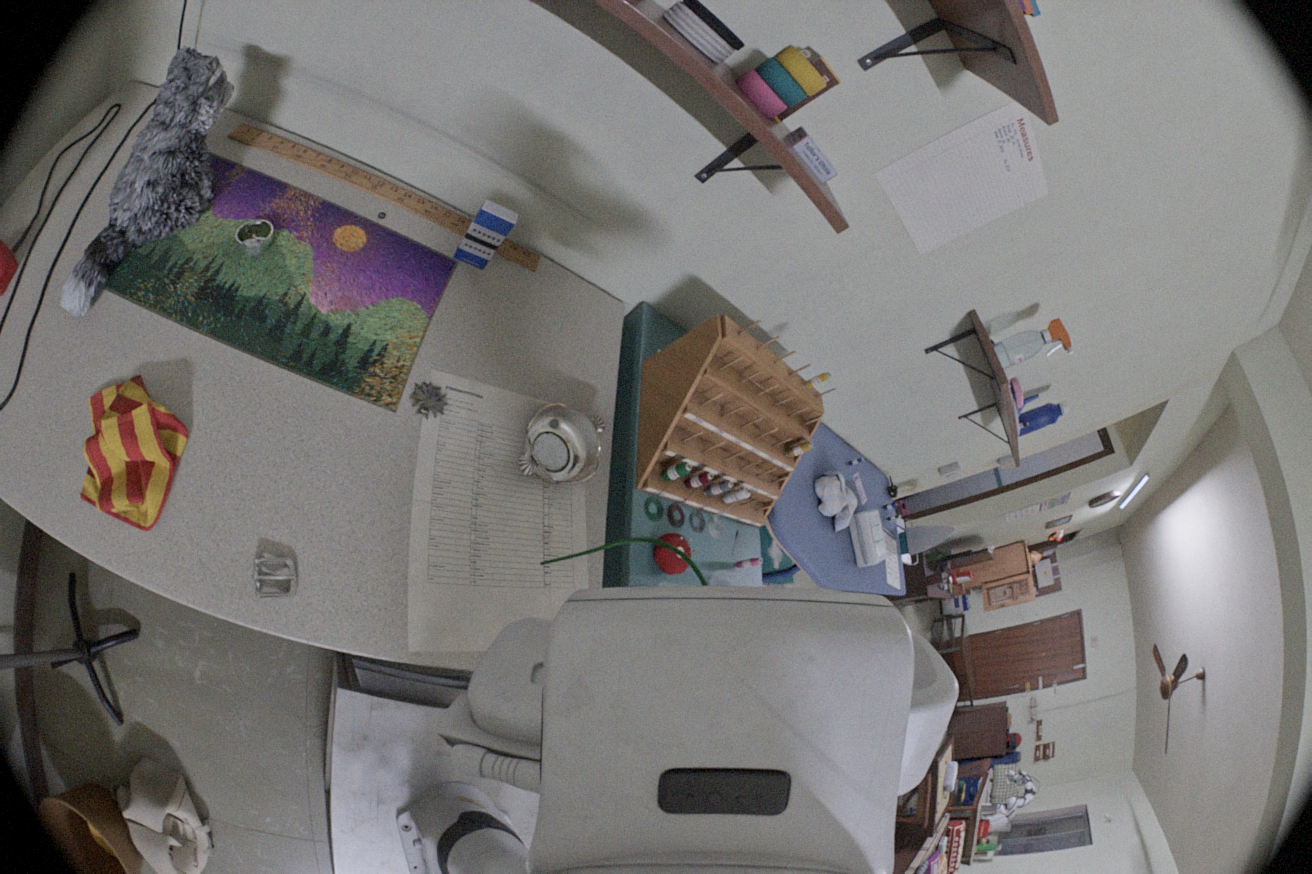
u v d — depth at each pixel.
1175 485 1.637
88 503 0.121
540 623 0.184
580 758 0.057
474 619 0.417
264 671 0.600
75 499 0.106
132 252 0.167
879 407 1.124
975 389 1.006
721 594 0.069
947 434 1.257
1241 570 0.695
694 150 0.506
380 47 0.293
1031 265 0.591
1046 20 0.182
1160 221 0.359
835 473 1.012
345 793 0.330
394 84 0.353
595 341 0.694
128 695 0.263
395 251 0.466
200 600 0.208
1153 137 0.228
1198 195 0.245
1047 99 0.198
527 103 0.426
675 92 0.424
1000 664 4.170
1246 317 0.379
